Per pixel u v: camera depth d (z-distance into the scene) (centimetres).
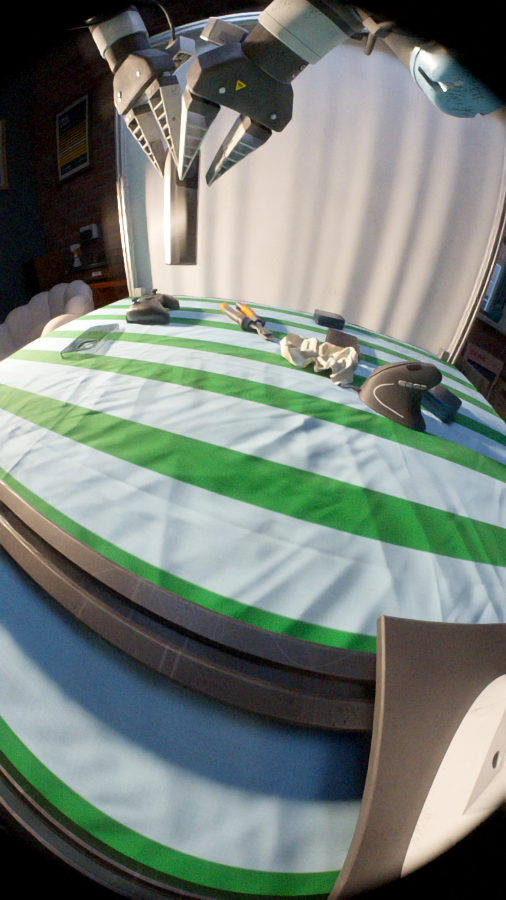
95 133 62.5
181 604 8.3
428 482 17.5
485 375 82.3
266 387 26.4
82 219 100.4
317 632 10.0
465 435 23.9
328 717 5.5
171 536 13.4
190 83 7.6
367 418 23.7
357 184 34.5
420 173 26.4
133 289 65.4
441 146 19.3
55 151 65.3
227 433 20.3
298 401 24.8
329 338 39.0
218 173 18.7
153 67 7.4
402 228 36.8
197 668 6.7
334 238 44.8
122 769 5.1
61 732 5.4
